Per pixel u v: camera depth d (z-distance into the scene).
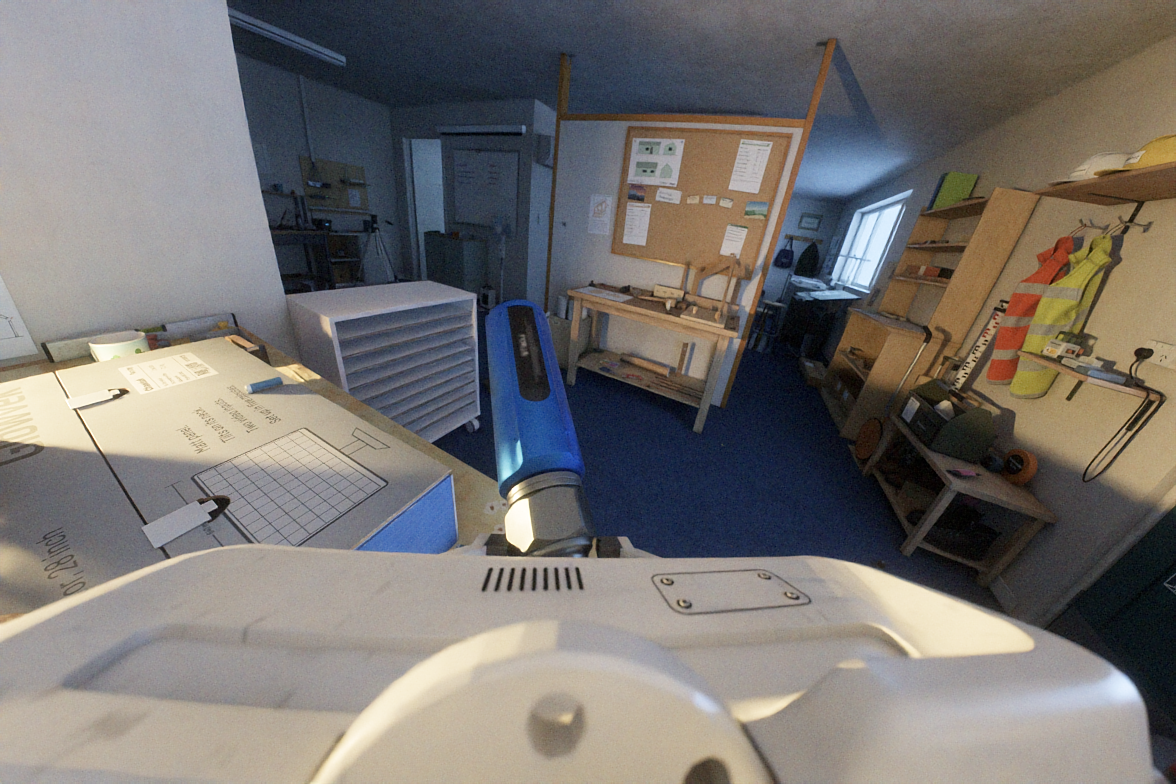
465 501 0.537
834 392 3.060
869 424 2.233
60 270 0.684
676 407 2.574
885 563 1.403
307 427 0.441
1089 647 0.989
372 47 2.623
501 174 3.885
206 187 0.894
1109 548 1.013
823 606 0.070
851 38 1.672
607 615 0.063
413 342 1.512
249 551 0.074
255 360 0.581
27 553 0.229
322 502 0.339
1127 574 0.950
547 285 3.101
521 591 0.070
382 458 0.413
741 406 2.765
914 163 3.267
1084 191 1.199
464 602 0.064
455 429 1.902
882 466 1.964
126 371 0.481
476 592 0.068
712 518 1.569
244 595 0.057
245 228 1.006
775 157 2.001
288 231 3.266
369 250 4.346
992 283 1.856
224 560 0.068
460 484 0.567
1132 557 0.950
